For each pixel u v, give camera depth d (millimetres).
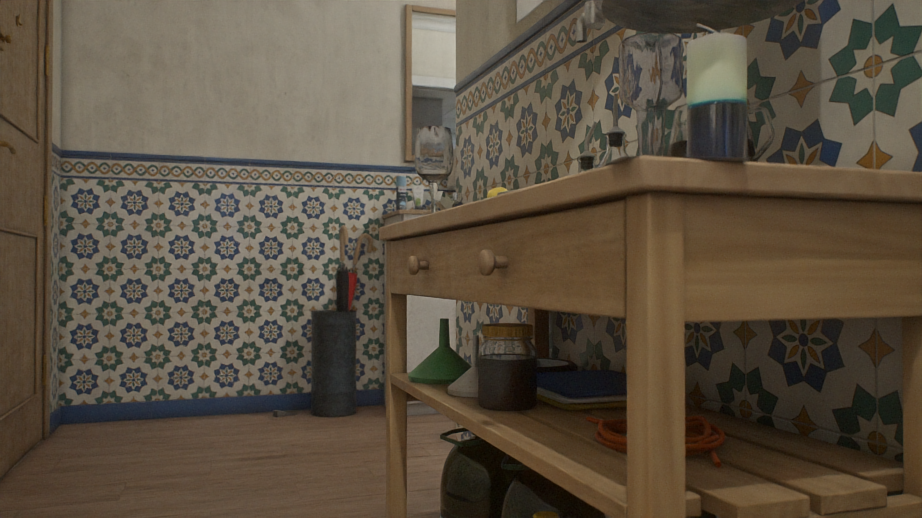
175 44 3355
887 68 758
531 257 771
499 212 825
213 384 3384
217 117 3410
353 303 3603
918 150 724
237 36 3445
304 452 2672
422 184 3729
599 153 1321
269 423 3189
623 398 1020
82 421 3195
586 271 657
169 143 3340
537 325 1481
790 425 882
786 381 889
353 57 3624
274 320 3478
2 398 2323
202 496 2147
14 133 2448
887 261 652
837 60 818
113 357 3249
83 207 3219
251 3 3468
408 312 3322
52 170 3024
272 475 2369
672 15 821
